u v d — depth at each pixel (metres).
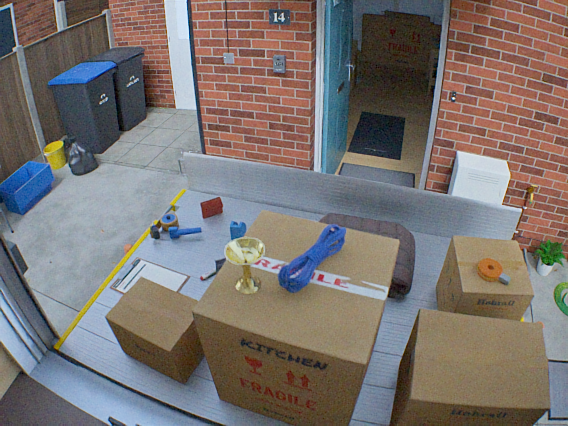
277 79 2.986
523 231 3.017
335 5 2.981
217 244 1.976
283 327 0.965
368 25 6.920
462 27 2.316
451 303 1.410
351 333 0.945
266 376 1.072
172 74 5.303
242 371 1.107
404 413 1.020
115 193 3.915
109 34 5.082
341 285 1.073
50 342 1.451
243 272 1.050
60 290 2.834
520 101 2.450
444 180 3.022
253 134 3.338
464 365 1.030
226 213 2.172
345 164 4.267
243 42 2.884
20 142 4.029
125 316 1.321
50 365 1.357
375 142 4.677
